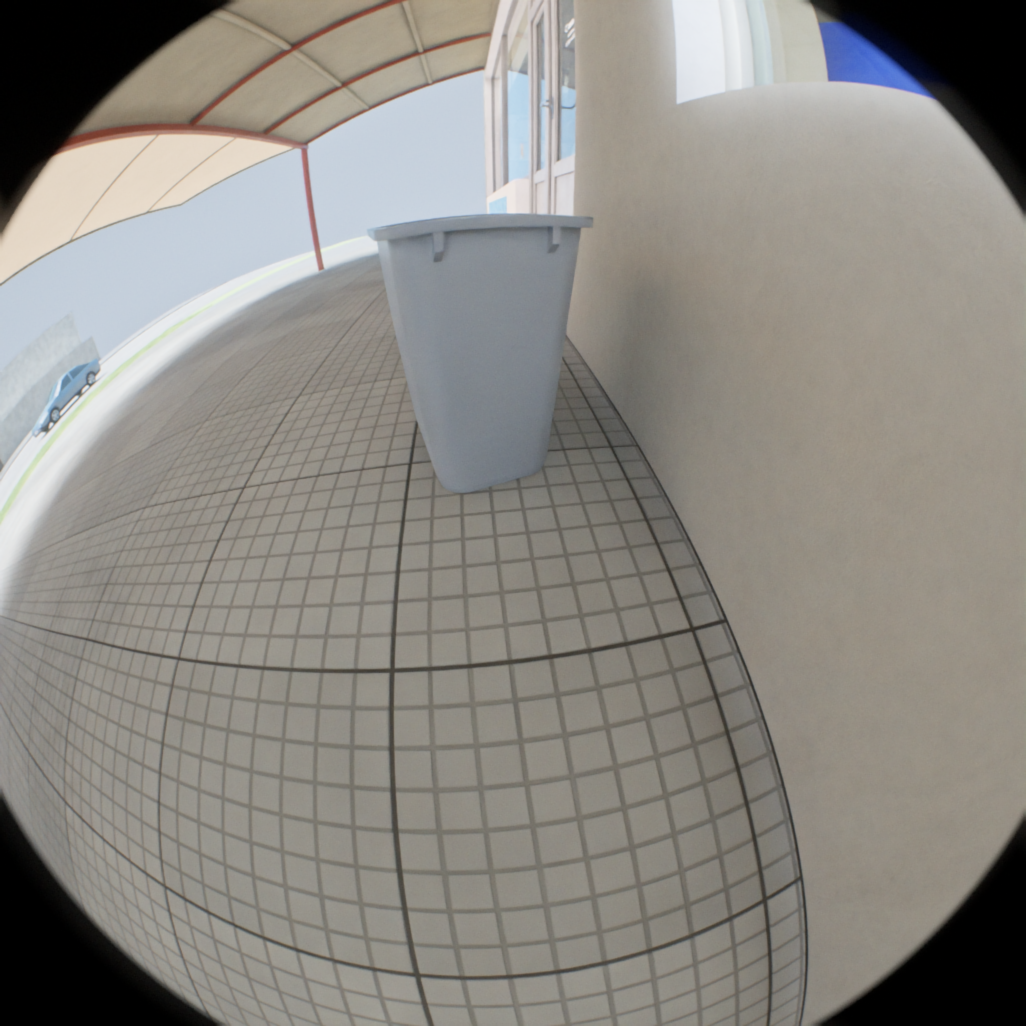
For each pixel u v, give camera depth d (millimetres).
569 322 1085
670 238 429
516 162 3774
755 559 384
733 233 296
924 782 94
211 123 867
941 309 93
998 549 78
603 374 857
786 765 285
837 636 246
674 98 247
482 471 591
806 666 286
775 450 331
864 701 197
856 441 218
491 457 576
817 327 231
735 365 373
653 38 171
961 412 103
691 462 519
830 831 178
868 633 207
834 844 163
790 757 282
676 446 559
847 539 239
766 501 357
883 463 190
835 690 238
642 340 614
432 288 347
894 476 180
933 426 133
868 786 156
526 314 416
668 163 350
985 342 63
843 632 239
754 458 370
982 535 94
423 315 368
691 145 282
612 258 658
